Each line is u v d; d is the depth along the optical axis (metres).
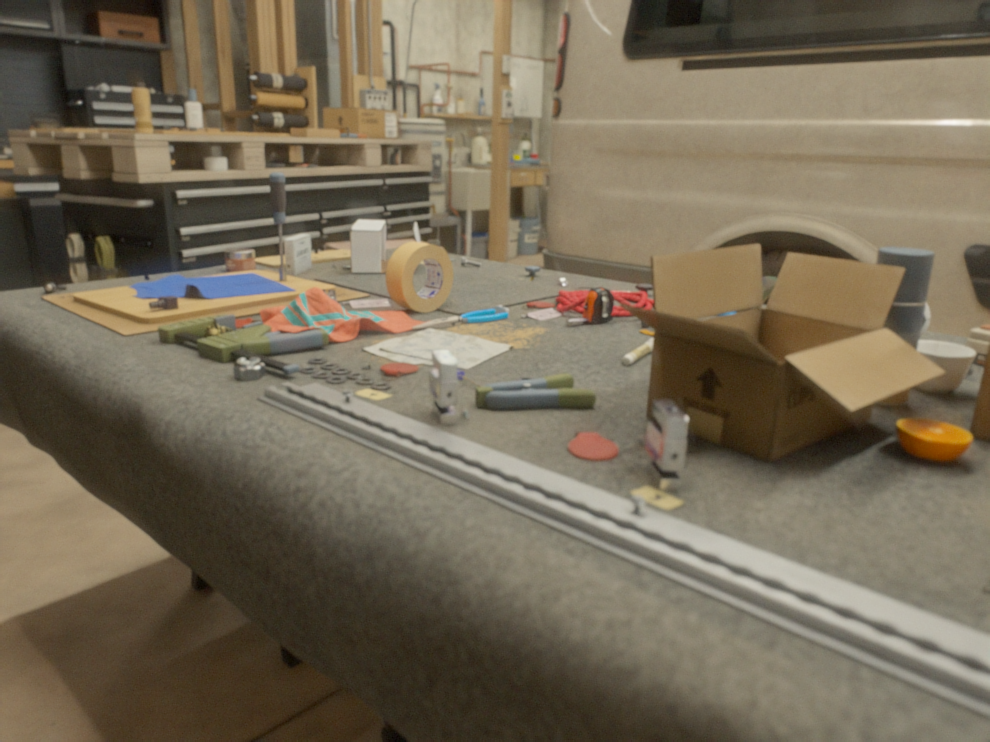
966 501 0.720
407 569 0.644
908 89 2.311
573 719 0.532
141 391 0.984
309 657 0.798
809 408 0.820
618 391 1.015
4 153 4.269
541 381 0.979
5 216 3.041
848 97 2.429
